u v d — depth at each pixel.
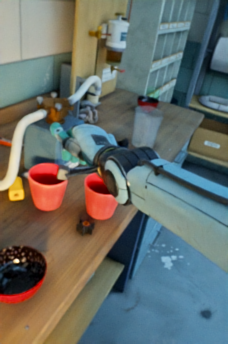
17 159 0.721
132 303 1.628
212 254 0.274
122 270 1.587
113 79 1.742
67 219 0.797
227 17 2.296
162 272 1.841
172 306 1.652
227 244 0.249
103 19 1.402
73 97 0.944
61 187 0.770
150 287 1.734
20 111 1.269
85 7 1.239
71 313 1.292
